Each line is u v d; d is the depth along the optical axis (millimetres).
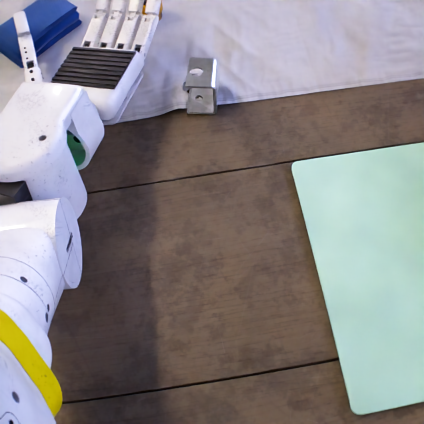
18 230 545
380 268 650
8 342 422
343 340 616
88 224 692
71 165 621
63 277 554
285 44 802
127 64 699
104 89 682
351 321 625
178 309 643
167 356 620
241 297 646
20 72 799
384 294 636
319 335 624
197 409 595
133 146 738
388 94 760
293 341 622
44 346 461
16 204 573
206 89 767
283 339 623
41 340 461
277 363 612
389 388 591
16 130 597
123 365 617
